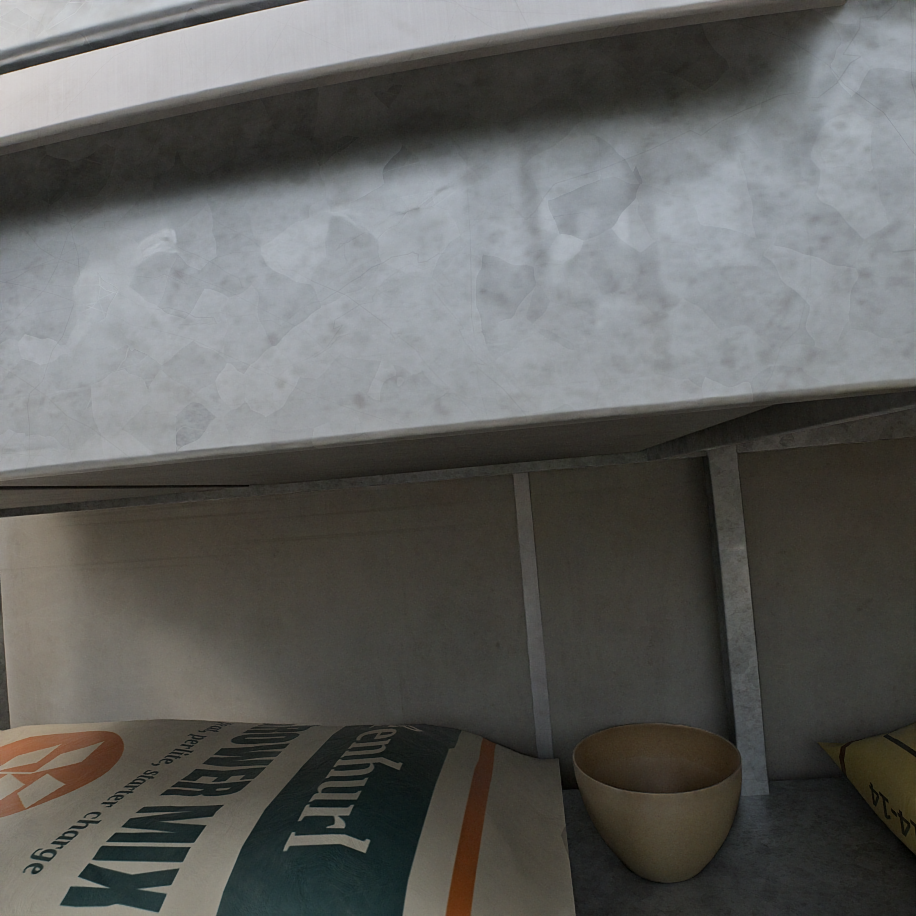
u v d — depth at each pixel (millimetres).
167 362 206
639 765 744
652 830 585
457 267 194
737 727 781
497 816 575
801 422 317
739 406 188
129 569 991
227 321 204
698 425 398
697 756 717
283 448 201
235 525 968
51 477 367
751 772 776
